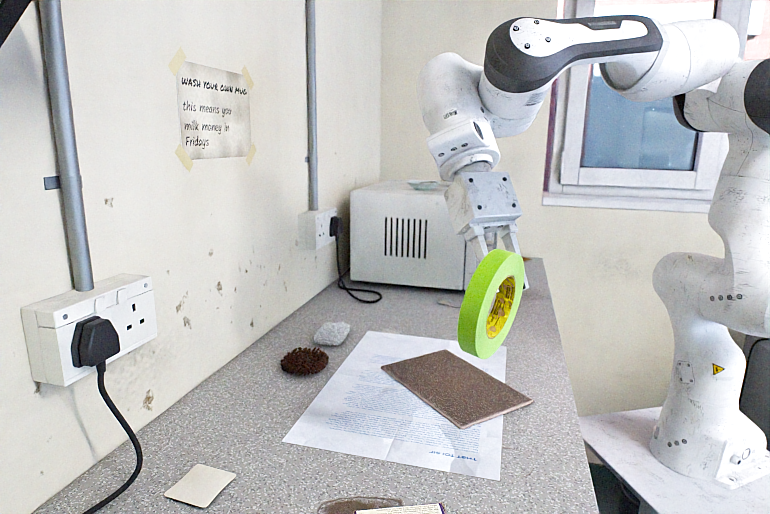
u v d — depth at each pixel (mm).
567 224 1722
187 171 760
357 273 1394
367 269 1383
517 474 613
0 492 499
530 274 1544
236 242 914
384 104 1793
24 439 522
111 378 639
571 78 1726
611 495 1854
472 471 617
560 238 1739
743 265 765
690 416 857
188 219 771
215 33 802
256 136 955
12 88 483
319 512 545
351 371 880
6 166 483
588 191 1816
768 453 913
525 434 698
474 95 681
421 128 1778
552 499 570
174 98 718
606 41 626
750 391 1560
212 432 691
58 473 567
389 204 1325
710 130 809
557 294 1785
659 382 1761
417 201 1303
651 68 672
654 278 921
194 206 784
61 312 506
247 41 897
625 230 1678
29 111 502
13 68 482
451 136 606
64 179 533
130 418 677
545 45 596
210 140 811
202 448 654
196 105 768
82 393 595
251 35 909
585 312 1774
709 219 832
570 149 1779
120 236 637
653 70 676
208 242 828
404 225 1327
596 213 1690
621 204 1663
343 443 670
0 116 473
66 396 572
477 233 624
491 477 606
